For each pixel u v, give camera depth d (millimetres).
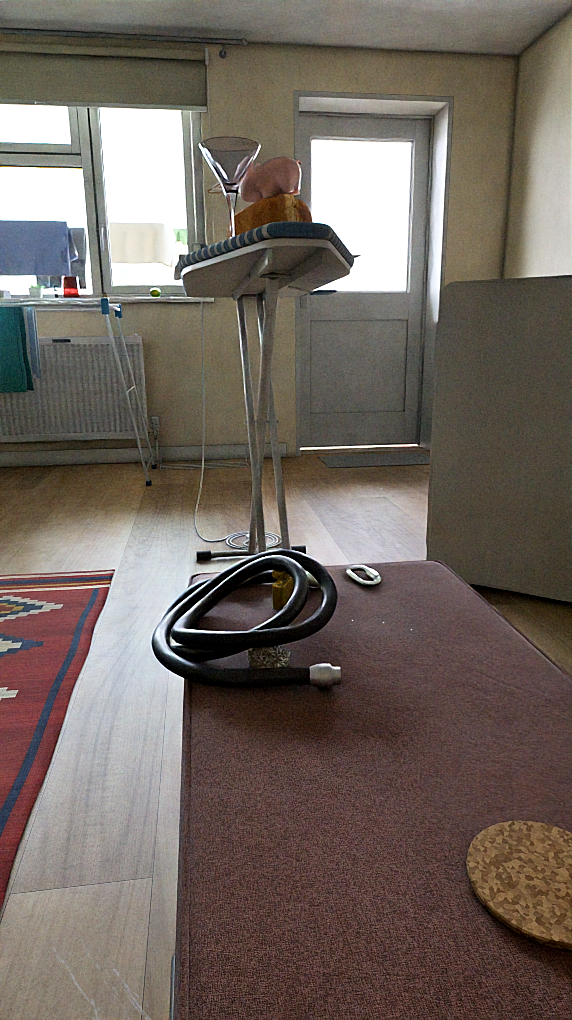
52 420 3749
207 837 440
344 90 3598
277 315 3859
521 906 375
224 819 455
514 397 1725
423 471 3595
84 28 3296
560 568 1763
